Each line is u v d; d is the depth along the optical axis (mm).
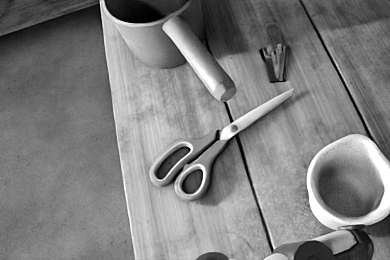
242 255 408
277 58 509
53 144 1546
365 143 360
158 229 438
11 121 1644
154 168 462
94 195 1407
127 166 483
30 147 1561
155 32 462
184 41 425
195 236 427
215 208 438
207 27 566
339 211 402
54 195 1437
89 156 1488
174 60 522
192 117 499
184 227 434
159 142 491
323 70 496
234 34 551
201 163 454
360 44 503
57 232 1365
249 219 424
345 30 518
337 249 174
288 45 525
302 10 549
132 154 490
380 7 526
